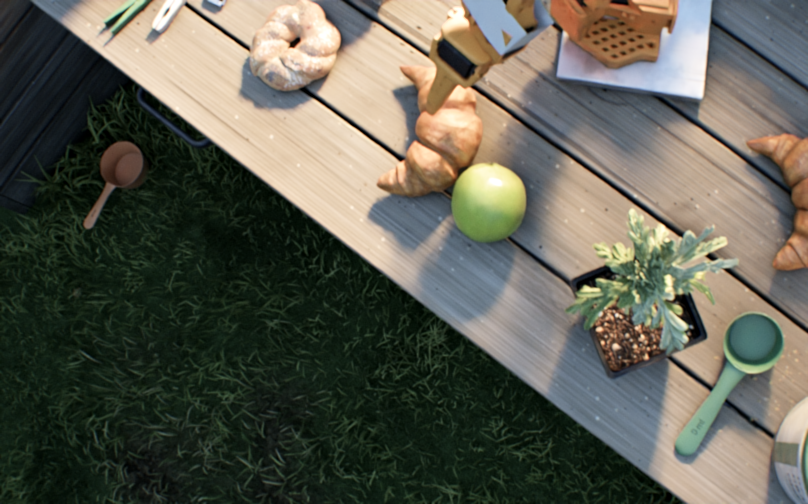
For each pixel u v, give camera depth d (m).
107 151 1.802
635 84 0.896
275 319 1.760
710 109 0.901
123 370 1.782
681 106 0.905
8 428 1.785
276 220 1.790
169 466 1.740
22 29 1.492
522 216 0.869
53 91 1.676
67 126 1.786
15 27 1.482
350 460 1.700
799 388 0.847
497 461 1.650
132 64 0.989
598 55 0.892
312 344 1.743
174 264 1.803
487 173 0.856
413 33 0.953
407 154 0.894
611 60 0.885
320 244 1.772
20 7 1.452
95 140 1.857
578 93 0.920
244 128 0.959
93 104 1.816
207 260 1.795
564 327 0.886
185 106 0.972
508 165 0.917
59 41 1.598
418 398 1.702
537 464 1.656
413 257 0.915
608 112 0.914
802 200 0.836
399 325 1.708
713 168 0.891
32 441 1.784
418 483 1.677
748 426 0.848
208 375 1.759
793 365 0.851
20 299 1.835
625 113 0.911
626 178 0.901
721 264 0.691
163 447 1.748
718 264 0.688
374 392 1.714
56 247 1.842
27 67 1.567
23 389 1.804
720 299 0.870
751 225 0.878
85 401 1.760
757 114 0.894
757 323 0.848
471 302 0.901
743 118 0.895
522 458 1.661
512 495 1.653
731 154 0.891
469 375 1.697
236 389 1.748
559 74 0.907
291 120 0.954
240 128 0.960
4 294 1.842
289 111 0.956
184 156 1.836
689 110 0.903
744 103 0.897
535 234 0.903
